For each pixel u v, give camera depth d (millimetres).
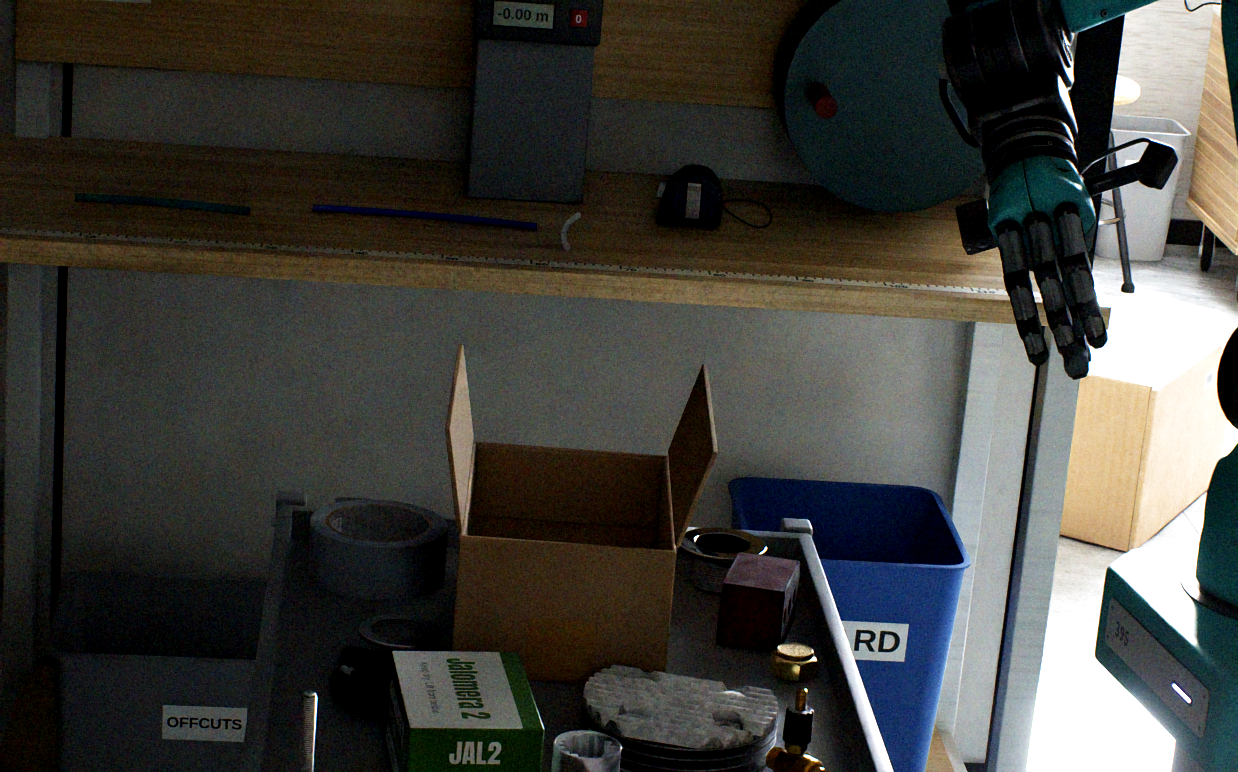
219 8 3554
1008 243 1833
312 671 2154
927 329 3788
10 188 3360
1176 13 7032
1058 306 1807
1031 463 3344
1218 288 6823
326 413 3773
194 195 3396
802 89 3474
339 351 3749
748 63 3616
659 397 3794
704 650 2254
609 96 3618
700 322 3766
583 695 2063
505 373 3771
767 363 3789
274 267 3180
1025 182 1845
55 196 3341
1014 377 3816
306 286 3720
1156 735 4283
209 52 3570
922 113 3492
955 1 1985
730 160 3703
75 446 3766
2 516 3789
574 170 3486
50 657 3855
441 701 1949
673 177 3421
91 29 3552
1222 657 2141
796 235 3444
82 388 3742
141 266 3170
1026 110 1886
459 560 2142
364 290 3726
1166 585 2277
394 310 3736
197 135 3651
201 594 3690
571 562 2143
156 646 3703
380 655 2134
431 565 2313
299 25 3567
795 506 3714
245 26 3563
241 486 3796
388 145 3670
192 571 3828
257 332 3734
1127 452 4979
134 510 3797
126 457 3774
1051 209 1836
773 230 3458
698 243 3370
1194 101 7102
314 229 3291
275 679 2135
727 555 2352
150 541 3811
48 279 3696
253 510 3807
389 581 2294
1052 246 1828
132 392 3748
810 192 3660
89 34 3554
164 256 3169
